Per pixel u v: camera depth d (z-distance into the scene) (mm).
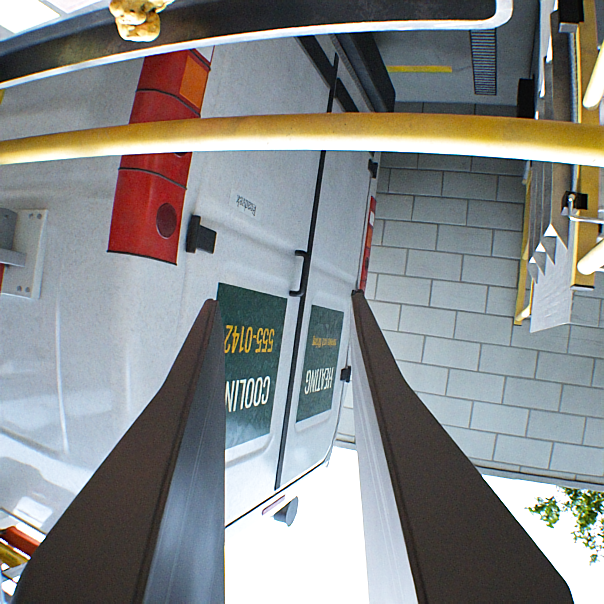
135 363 1041
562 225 1254
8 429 1240
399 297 3506
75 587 58
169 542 71
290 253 1777
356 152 2386
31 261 1083
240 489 1593
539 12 2083
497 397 3221
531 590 57
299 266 1862
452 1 403
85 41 561
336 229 2228
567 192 1073
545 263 1750
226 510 1510
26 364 1151
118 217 1000
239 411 1541
